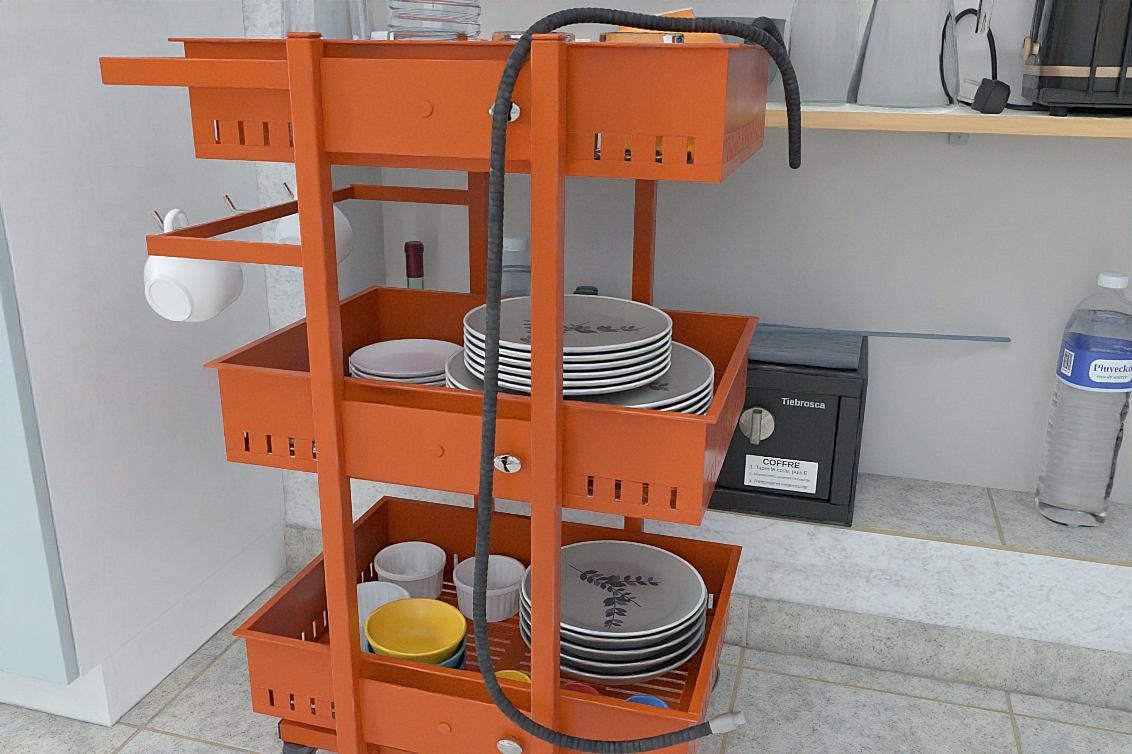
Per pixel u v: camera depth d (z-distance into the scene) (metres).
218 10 1.242
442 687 0.956
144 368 1.174
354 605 0.929
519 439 0.826
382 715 0.958
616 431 0.824
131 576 1.188
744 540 1.317
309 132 0.783
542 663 0.873
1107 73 1.037
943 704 1.240
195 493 1.293
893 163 1.294
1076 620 1.224
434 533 1.297
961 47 1.232
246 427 0.929
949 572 1.251
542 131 0.731
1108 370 1.194
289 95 0.816
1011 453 1.363
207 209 1.259
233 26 1.274
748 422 1.249
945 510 1.312
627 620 1.056
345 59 0.769
